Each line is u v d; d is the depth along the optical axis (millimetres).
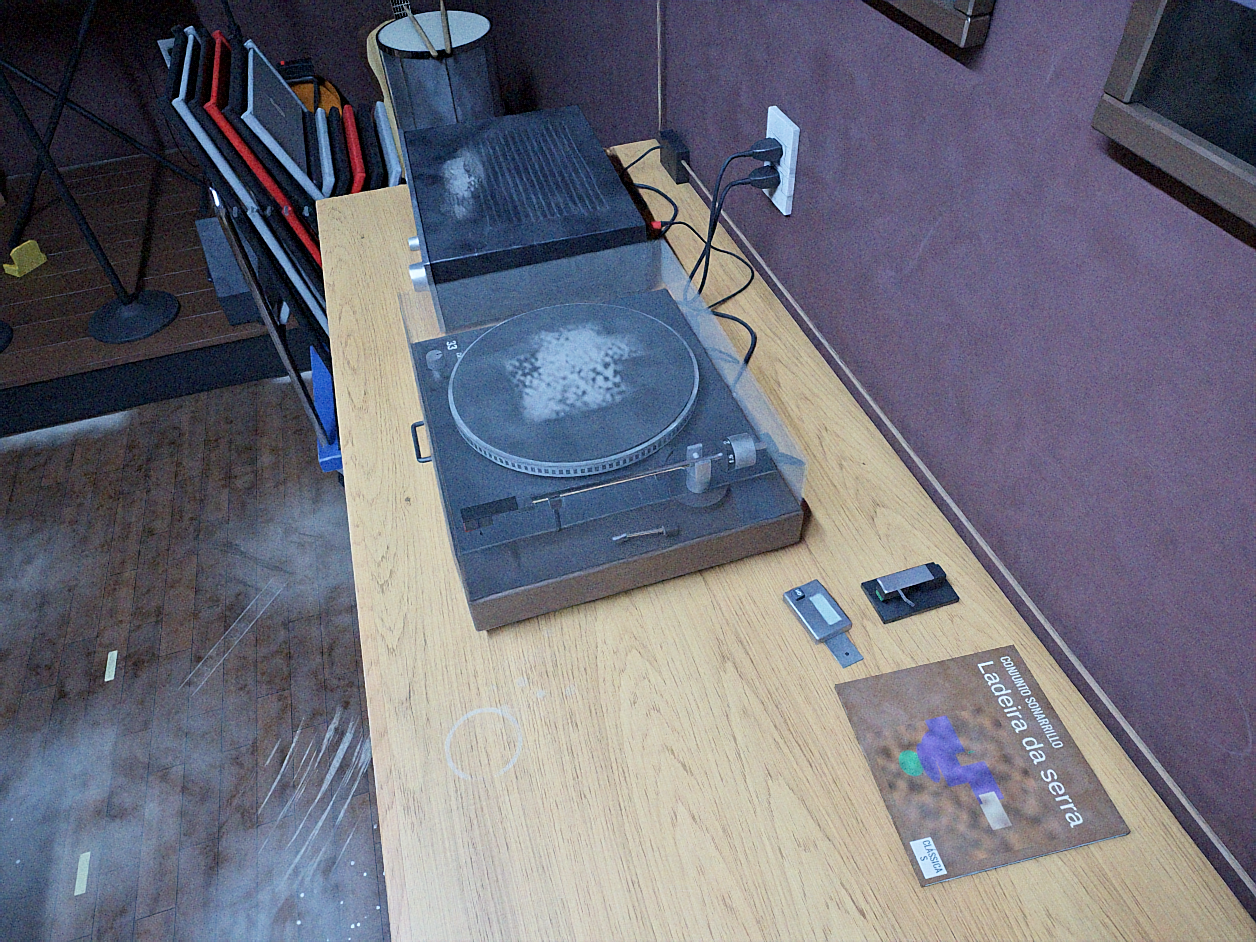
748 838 704
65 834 1596
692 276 1197
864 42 863
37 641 1904
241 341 2419
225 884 1521
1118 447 663
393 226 1426
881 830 704
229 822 1599
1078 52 607
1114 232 615
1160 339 599
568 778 746
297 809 1611
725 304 1230
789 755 752
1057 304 689
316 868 1533
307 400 1940
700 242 1350
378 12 3142
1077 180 637
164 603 1962
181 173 2927
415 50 2153
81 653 1877
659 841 705
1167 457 619
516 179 1267
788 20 1004
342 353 1188
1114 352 643
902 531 923
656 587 885
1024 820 698
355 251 1376
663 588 884
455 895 683
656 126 1591
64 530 2135
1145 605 676
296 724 1734
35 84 2624
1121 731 741
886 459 1000
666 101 1501
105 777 1672
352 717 1740
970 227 772
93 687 1815
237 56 1703
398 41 2202
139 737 1729
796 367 1124
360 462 1034
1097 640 742
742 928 657
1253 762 611
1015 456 790
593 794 735
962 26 682
